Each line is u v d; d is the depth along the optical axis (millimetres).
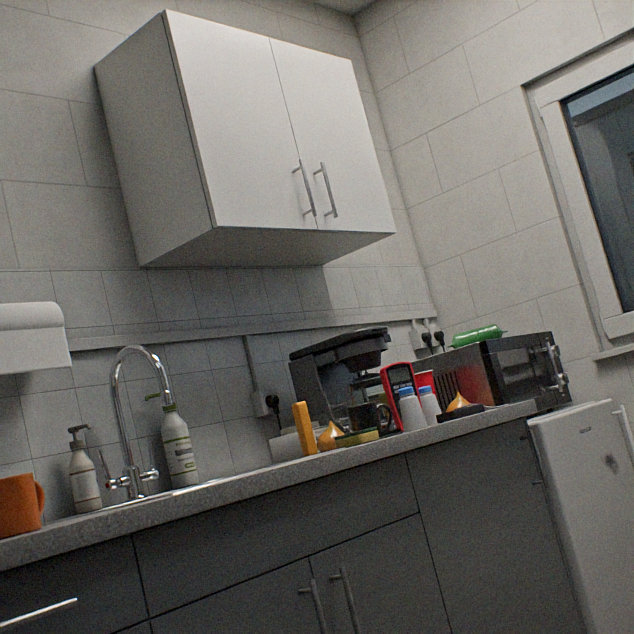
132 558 1452
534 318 3154
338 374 2661
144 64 2331
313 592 1675
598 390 3014
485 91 3231
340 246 2766
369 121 3468
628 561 2701
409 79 3442
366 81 3536
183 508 1507
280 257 2708
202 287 2540
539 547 2399
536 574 2350
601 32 2940
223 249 2432
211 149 2247
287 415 2651
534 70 3102
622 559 2675
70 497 2042
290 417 2659
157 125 2310
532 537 2387
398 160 3497
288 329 2737
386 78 3513
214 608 1545
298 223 2424
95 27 2525
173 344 2400
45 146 2278
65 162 2311
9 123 2216
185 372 2404
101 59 2449
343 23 3530
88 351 2191
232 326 2561
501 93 3190
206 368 2464
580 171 3043
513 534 2322
